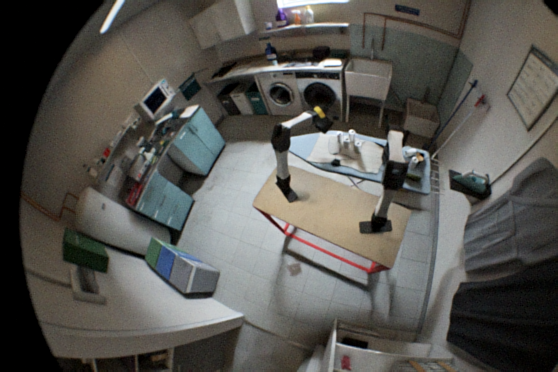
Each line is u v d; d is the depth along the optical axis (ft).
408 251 5.786
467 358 2.076
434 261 5.267
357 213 3.533
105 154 2.961
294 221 3.587
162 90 4.213
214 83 7.449
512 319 1.333
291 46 6.204
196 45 4.991
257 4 3.933
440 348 2.987
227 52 6.564
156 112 4.428
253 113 9.116
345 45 5.725
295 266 5.960
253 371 4.620
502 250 2.089
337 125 8.141
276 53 6.075
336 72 5.682
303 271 5.881
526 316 1.089
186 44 4.432
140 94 3.727
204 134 6.575
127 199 4.186
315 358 3.850
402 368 2.241
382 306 5.230
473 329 2.135
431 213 6.181
